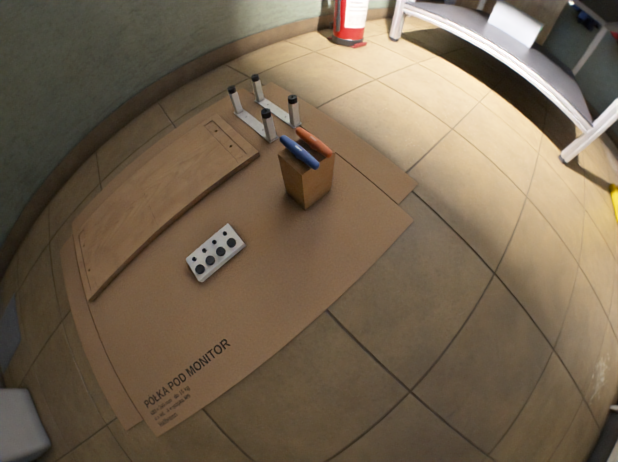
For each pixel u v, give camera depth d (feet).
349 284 1.300
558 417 0.721
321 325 1.218
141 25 1.272
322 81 2.135
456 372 1.061
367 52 2.504
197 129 1.761
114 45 1.218
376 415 0.986
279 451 0.887
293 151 1.091
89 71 1.196
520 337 1.103
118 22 1.057
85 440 0.656
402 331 1.192
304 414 0.999
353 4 1.929
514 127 2.010
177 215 1.444
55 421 0.626
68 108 1.251
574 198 1.611
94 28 0.906
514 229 1.456
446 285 1.295
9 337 0.829
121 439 0.764
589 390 0.725
